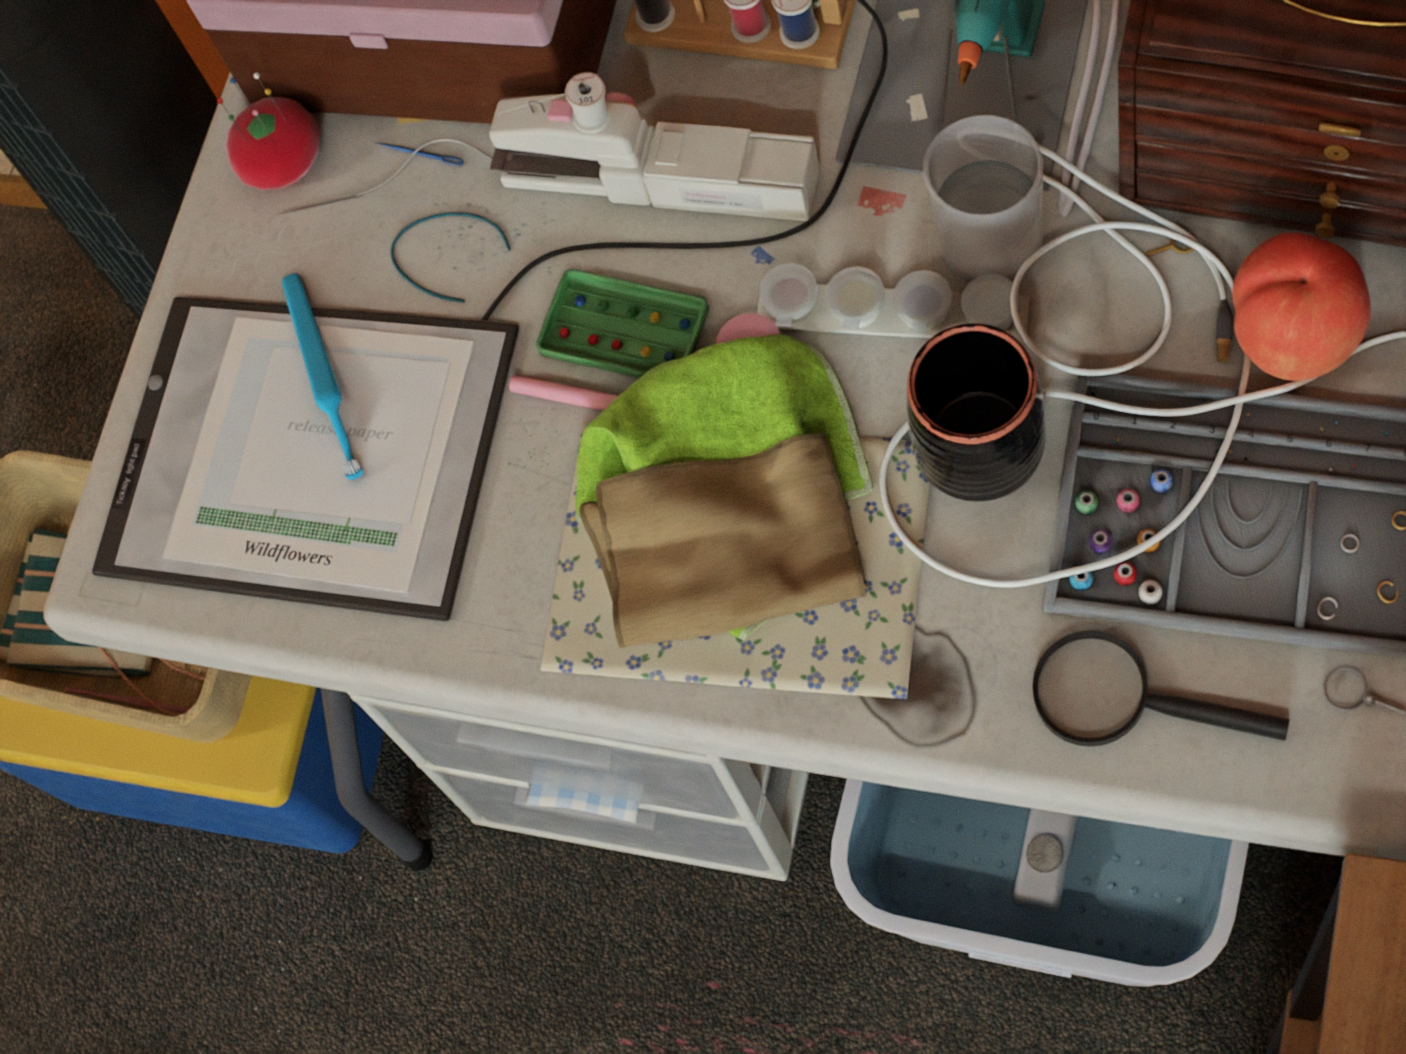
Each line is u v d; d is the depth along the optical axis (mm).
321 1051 1970
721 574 1265
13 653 1879
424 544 1315
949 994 1898
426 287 1396
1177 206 1312
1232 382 1276
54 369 2322
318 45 1385
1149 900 1867
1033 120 1368
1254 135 1220
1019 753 1209
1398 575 1207
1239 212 1299
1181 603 1223
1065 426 1283
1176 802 1184
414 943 1998
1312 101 1174
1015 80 1382
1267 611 1212
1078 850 1895
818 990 1919
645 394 1306
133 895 2062
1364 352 1270
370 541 1321
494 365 1357
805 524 1273
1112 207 1336
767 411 1298
